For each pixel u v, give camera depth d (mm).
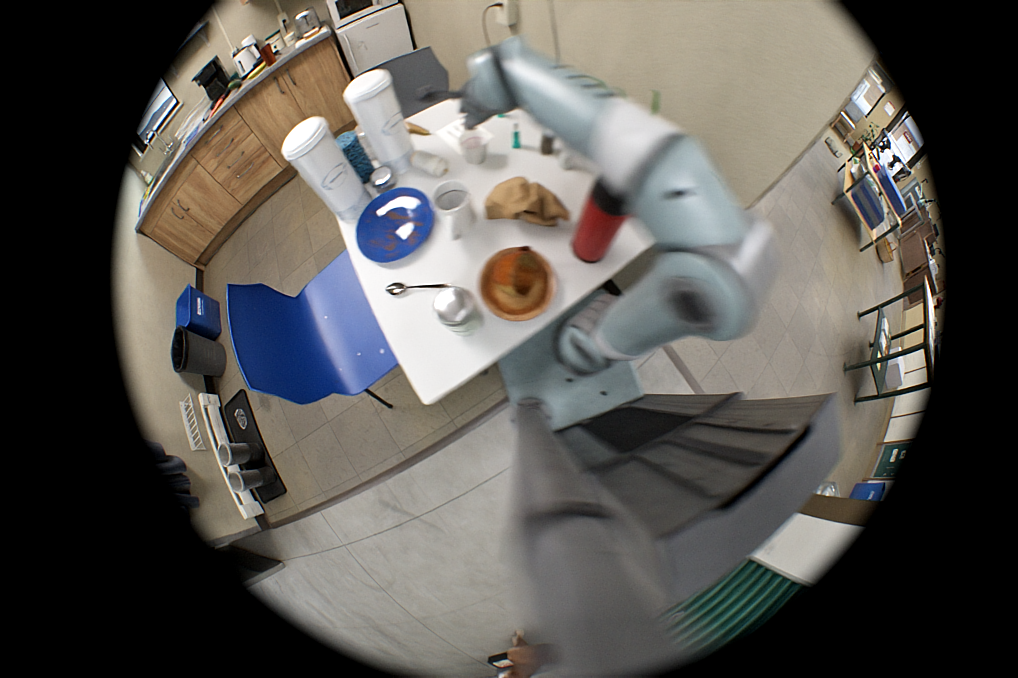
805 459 120
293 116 1208
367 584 696
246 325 495
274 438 967
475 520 940
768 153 371
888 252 1405
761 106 325
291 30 932
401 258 548
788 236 1540
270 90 935
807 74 201
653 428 345
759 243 148
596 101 169
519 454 222
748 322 147
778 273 1420
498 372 1196
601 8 443
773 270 152
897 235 1918
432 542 875
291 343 652
